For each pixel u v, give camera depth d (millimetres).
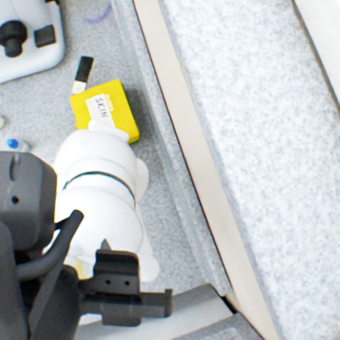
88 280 191
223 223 386
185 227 584
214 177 350
